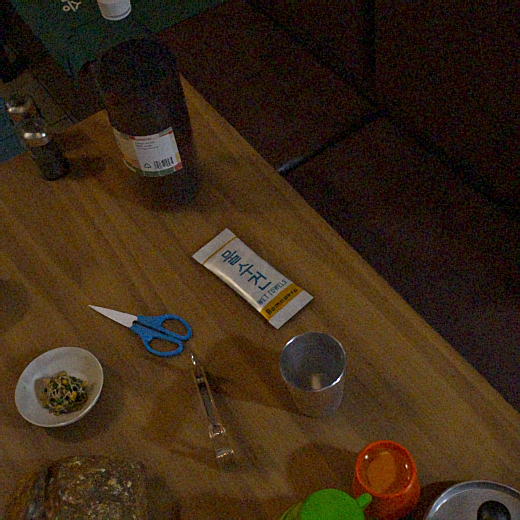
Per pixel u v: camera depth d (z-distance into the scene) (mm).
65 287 1120
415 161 1534
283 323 1039
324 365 980
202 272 1107
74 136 1283
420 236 1436
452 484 906
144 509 893
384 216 1470
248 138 1620
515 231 1418
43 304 1108
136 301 1093
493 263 1387
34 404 1013
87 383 1024
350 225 1468
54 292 1118
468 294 1359
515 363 1280
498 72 1225
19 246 1171
